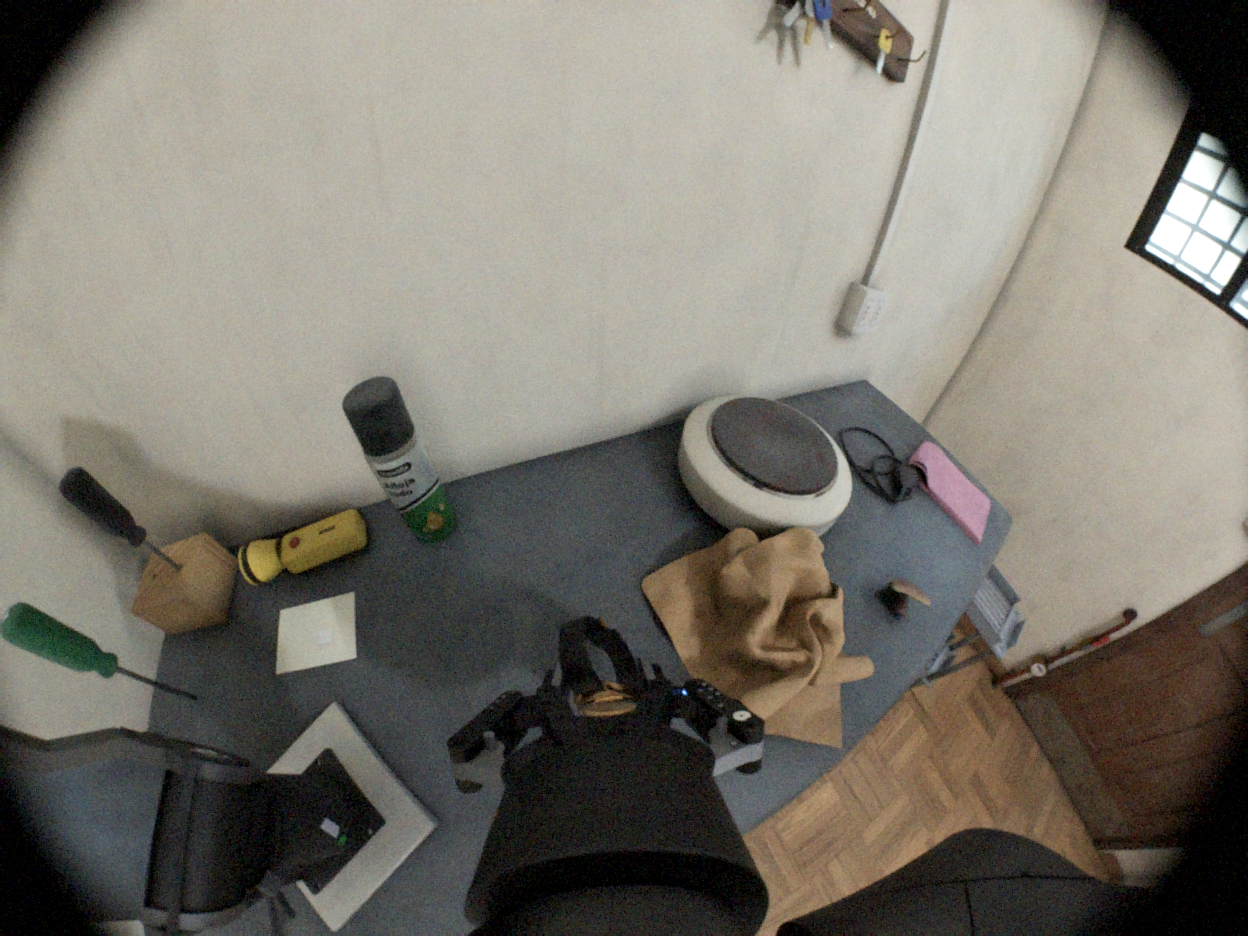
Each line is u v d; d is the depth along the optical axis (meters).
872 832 0.595
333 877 0.106
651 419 0.462
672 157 0.230
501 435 0.379
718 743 0.115
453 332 0.275
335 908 0.091
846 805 0.678
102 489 0.118
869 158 0.269
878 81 0.191
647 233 0.278
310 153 0.127
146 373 0.138
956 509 0.388
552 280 0.279
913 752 0.753
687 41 0.153
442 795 0.178
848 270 0.399
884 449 0.482
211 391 0.186
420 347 0.270
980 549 0.344
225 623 0.226
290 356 0.213
